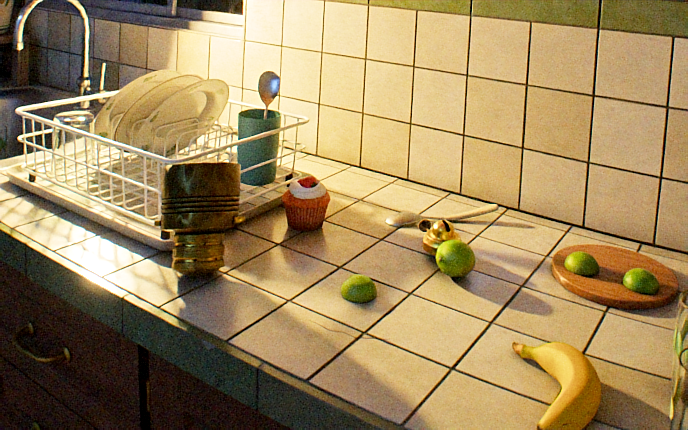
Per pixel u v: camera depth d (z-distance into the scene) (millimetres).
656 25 988
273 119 1086
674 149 980
